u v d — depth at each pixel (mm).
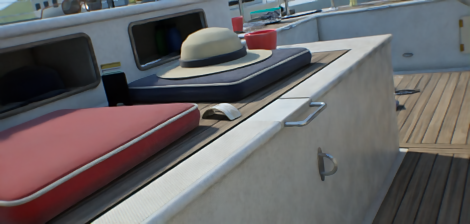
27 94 1229
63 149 625
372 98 1310
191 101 1037
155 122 709
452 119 1821
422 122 1851
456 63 2664
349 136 1118
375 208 1261
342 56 1256
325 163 970
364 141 1233
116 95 1094
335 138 1028
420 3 2654
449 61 2680
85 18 1170
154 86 1077
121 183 606
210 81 985
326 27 3003
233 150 653
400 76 2689
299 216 848
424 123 1835
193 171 600
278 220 771
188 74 1060
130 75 1323
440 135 1679
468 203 1188
